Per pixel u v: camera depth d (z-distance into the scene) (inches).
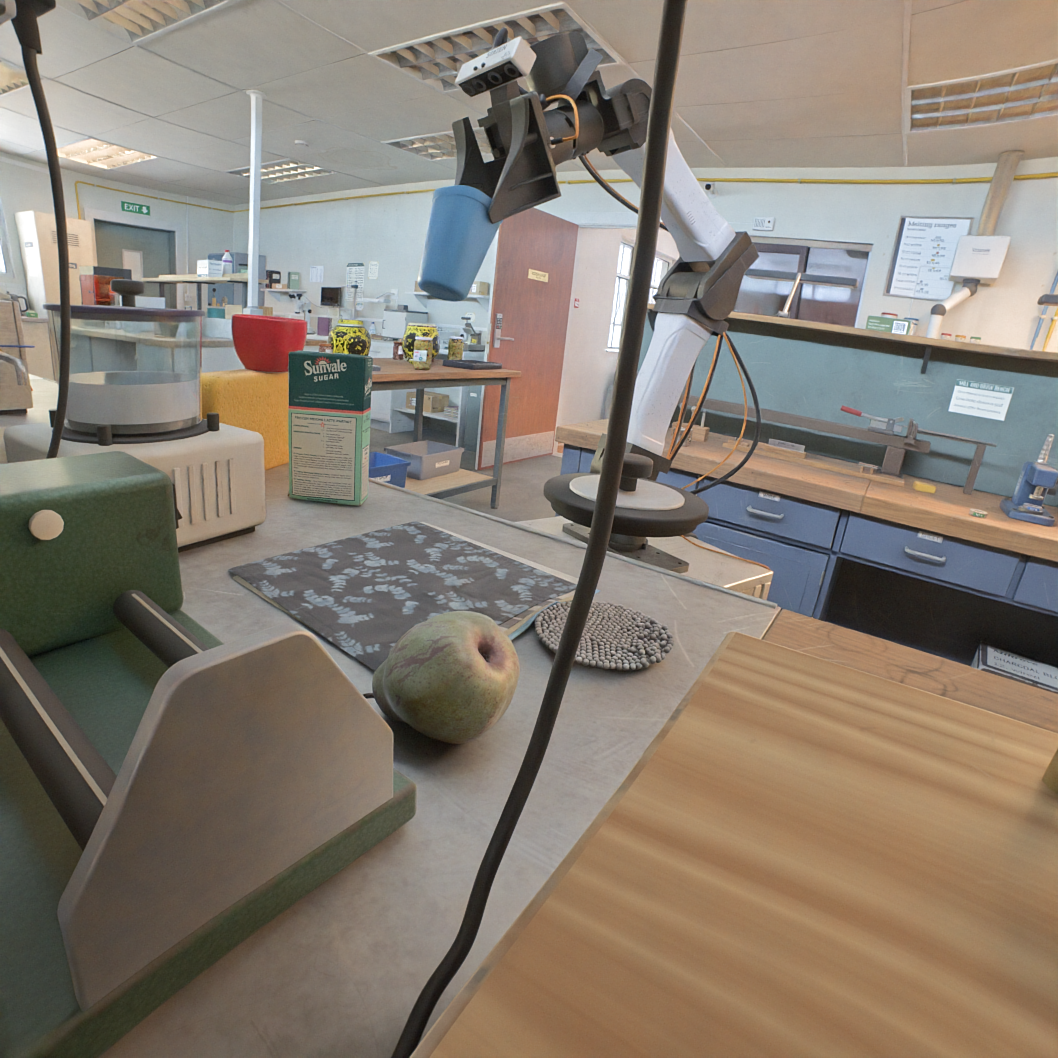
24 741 8.37
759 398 88.44
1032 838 4.28
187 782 6.37
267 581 19.17
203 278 154.66
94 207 243.17
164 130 170.24
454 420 211.45
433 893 9.25
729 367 89.93
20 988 6.23
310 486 27.53
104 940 5.97
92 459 13.85
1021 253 130.23
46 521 11.24
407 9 93.79
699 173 167.63
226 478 21.32
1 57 132.79
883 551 62.88
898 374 76.82
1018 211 128.94
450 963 6.72
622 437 6.59
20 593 11.32
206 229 286.69
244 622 16.85
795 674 6.47
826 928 3.43
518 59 20.04
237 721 6.76
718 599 21.91
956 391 73.19
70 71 133.51
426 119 149.39
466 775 12.07
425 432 236.95
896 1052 2.82
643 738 13.79
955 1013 3.02
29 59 12.67
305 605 17.94
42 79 140.47
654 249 6.00
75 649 12.43
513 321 178.22
